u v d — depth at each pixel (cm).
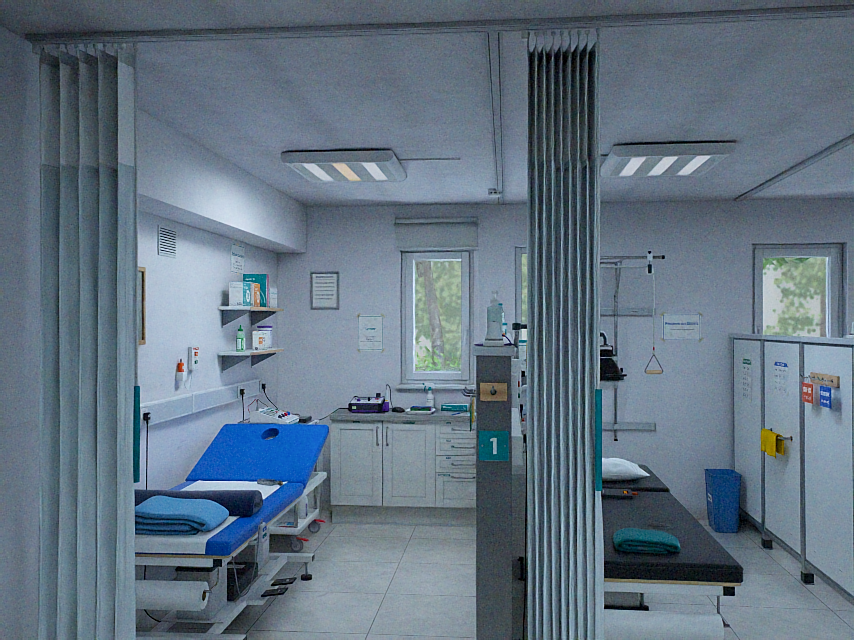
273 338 665.5
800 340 487.5
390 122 392.7
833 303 640.8
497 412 274.3
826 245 643.6
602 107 366.2
